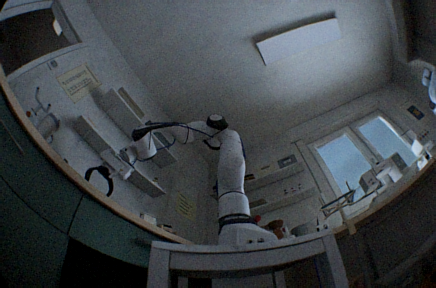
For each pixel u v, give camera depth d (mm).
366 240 807
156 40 1460
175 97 1945
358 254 713
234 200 510
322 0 1133
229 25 1425
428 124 899
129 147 734
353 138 1748
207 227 1848
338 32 1348
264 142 2453
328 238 276
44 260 143
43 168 280
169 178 1625
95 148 888
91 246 337
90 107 956
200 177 2274
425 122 951
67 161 641
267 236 413
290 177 1809
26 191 190
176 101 1982
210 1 1233
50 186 288
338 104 2082
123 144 1203
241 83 1880
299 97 2016
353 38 1391
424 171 382
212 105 2055
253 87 1919
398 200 547
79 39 872
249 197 1899
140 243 541
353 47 1477
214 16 1350
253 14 1342
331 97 2008
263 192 1854
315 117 2199
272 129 2347
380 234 741
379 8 943
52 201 276
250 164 2279
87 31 969
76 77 845
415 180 411
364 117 1850
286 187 1744
